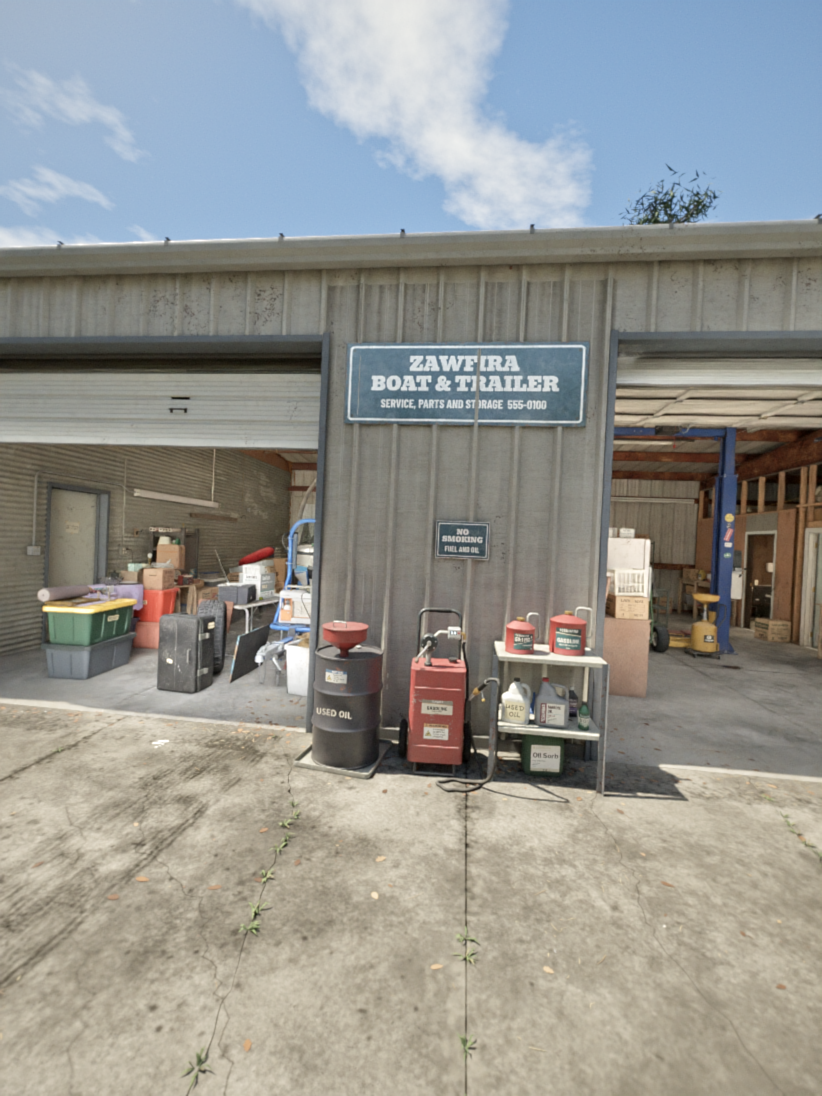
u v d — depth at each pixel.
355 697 3.037
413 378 3.502
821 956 1.782
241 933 1.767
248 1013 1.473
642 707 4.564
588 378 3.378
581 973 1.665
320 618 3.629
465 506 3.492
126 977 1.573
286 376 3.867
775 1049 1.437
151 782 2.798
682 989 1.621
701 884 2.143
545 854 2.304
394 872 2.130
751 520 9.843
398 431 3.533
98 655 4.752
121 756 3.102
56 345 3.900
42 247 3.667
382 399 3.531
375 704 3.151
